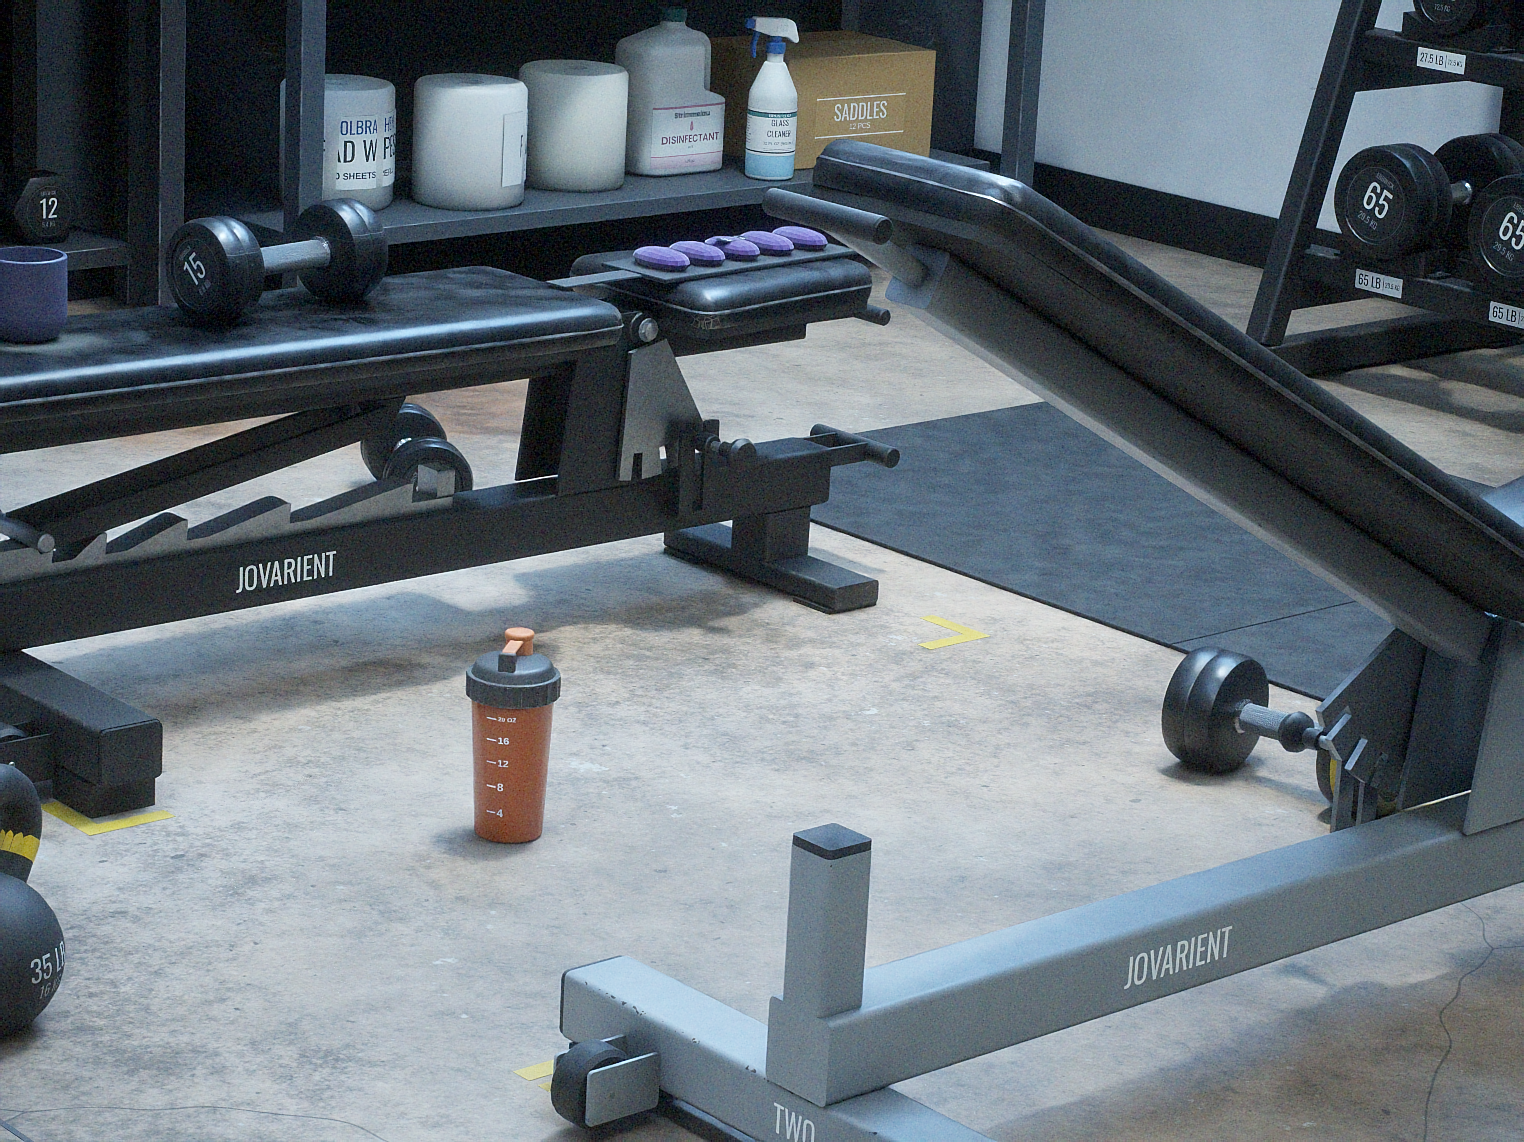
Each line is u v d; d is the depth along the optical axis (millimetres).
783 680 4482
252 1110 3246
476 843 3901
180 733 4186
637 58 6527
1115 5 7226
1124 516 5258
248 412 4256
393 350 4229
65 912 3660
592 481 4597
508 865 3844
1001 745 4292
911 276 2942
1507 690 3550
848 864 3036
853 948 3064
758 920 3734
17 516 4148
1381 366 6288
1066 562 5017
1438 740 3635
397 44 6576
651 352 4594
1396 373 6243
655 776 4129
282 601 4339
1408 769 3615
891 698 4437
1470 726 3664
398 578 4442
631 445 4609
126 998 3466
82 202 6233
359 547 4392
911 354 6194
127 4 6112
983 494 5333
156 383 4042
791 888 3061
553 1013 3483
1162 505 5326
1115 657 4639
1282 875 3433
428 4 6599
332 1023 3435
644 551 4985
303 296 4378
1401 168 5871
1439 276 5902
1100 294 2929
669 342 4649
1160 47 7154
